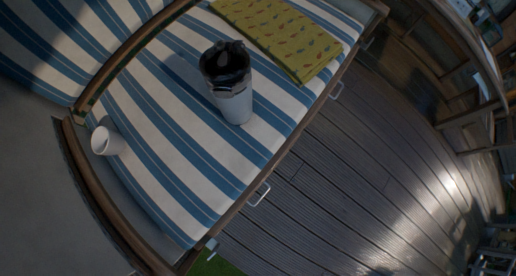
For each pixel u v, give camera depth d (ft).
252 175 1.424
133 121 1.540
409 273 2.163
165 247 1.132
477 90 2.055
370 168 2.986
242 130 1.513
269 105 1.572
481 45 1.166
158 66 1.705
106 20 1.194
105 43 1.357
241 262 2.559
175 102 1.587
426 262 2.168
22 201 0.300
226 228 2.745
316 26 1.759
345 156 3.063
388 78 3.538
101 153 1.179
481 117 1.754
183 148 1.471
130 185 1.370
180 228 1.281
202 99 1.592
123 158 1.439
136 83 1.656
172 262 1.020
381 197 2.817
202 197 1.361
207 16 1.895
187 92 1.613
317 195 2.890
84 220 0.696
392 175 2.934
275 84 1.628
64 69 1.057
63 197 0.655
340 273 2.413
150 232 1.163
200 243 1.434
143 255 0.874
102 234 0.745
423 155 3.006
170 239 1.284
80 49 1.121
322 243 2.631
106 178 1.251
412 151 3.047
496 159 2.685
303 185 2.943
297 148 3.115
